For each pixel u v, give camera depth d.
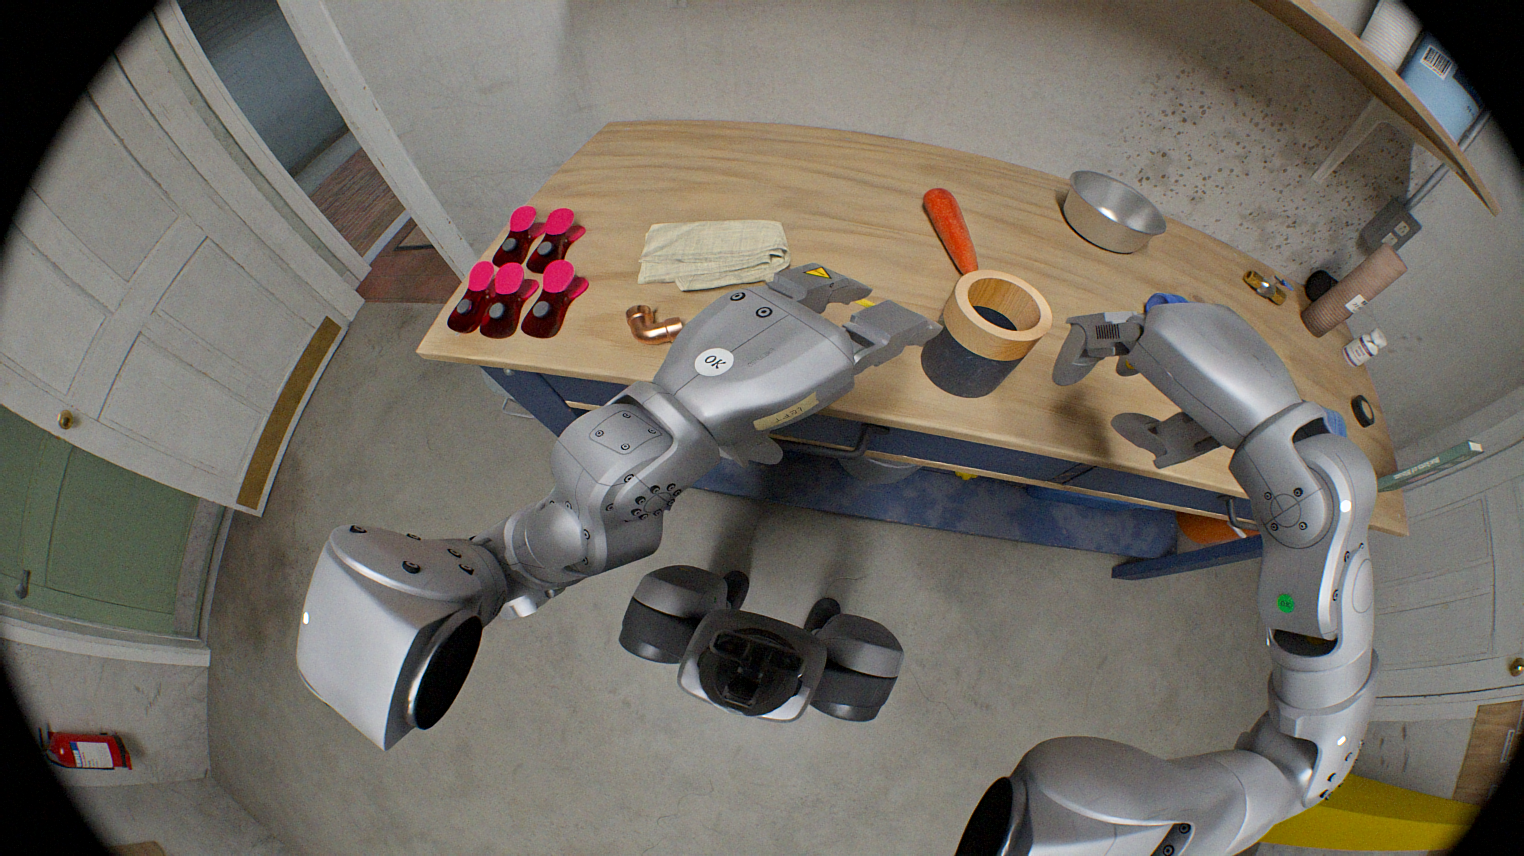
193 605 0.969
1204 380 0.158
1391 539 0.789
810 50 0.466
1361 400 0.418
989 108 0.501
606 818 0.924
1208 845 0.079
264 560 1.143
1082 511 1.064
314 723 0.930
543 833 0.886
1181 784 0.097
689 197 0.523
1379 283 0.313
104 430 0.459
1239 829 0.079
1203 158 0.431
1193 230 0.559
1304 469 0.119
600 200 0.526
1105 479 0.510
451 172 0.741
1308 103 0.229
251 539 1.169
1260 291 0.501
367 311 1.581
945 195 0.474
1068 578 1.191
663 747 1.019
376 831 0.795
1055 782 0.112
